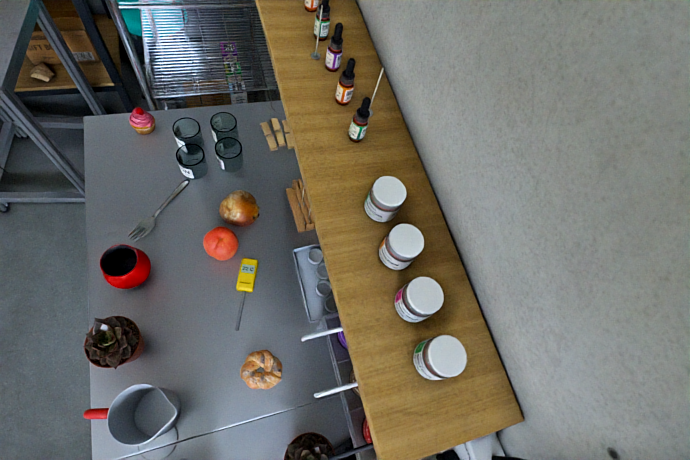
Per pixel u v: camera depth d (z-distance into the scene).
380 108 0.644
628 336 0.326
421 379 0.473
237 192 0.962
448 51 0.498
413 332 0.495
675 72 0.259
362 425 0.738
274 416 0.821
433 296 0.461
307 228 0.997
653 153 0.281
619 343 0.335
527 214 0.414
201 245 0.947
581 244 0.355
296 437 0.732
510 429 0.514
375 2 0.676
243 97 1.458
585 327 0.367
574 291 0.372
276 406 0.830
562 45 0.337
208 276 0.919
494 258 0.483
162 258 0.917
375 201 0.512
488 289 0.507
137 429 0.761
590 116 0.324
